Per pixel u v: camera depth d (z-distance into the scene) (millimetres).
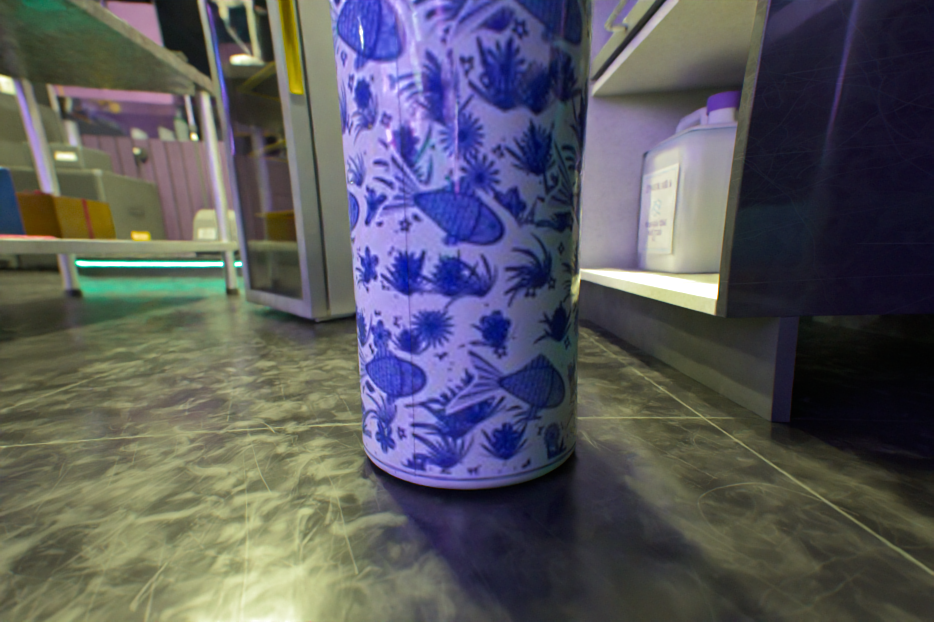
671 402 551
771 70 440
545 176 331
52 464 448
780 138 450
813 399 566
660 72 859
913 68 444
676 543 306
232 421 522
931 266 473
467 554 293
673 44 745
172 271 2787
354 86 338
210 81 1660
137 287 2142
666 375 656
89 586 292
